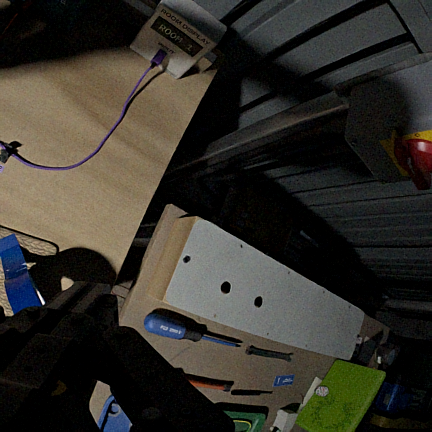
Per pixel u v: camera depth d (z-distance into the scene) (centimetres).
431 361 154.2
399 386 143.6
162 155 44.9
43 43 34.7
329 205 126.3
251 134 52.3
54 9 31.7
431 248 111.0
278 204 138.1
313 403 65.2
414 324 183.0
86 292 12.5
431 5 34.3
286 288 53.4
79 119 38.1
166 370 7.4
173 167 78.6
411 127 23.0
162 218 49.8
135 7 38.6
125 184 41.6
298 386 65.2
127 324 44.3
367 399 56.8
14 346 7.5
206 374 51.4
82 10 34.8
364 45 51.0
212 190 90.0
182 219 47.7
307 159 43.5
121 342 8.6
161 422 5.6
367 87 29.1
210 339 50.5
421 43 40.8
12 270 29.8
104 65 40.1
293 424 59.7
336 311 62.2
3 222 32.1
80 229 37.8
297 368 65.0
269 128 48.3
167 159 45.4
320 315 58.8
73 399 5.9
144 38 39.2
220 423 5.5
